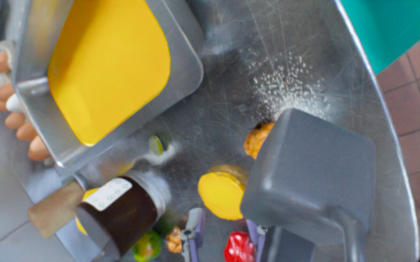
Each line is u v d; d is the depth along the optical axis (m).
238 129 0.198
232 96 0.187
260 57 0.162
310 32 0.137
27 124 0.426
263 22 0.150
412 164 0.831
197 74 0.119
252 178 0.052
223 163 0.224
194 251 0.134
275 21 0.146
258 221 0.053
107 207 0.257
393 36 0.180
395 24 0.175
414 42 0.171
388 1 0.170
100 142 0.210
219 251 0.296
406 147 0.824
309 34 0.138
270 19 0.147
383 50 0.189
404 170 0.137
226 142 0.211
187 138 0.237
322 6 0.127
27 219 0.479
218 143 0.217
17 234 0.450
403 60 0.720
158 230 0.366
